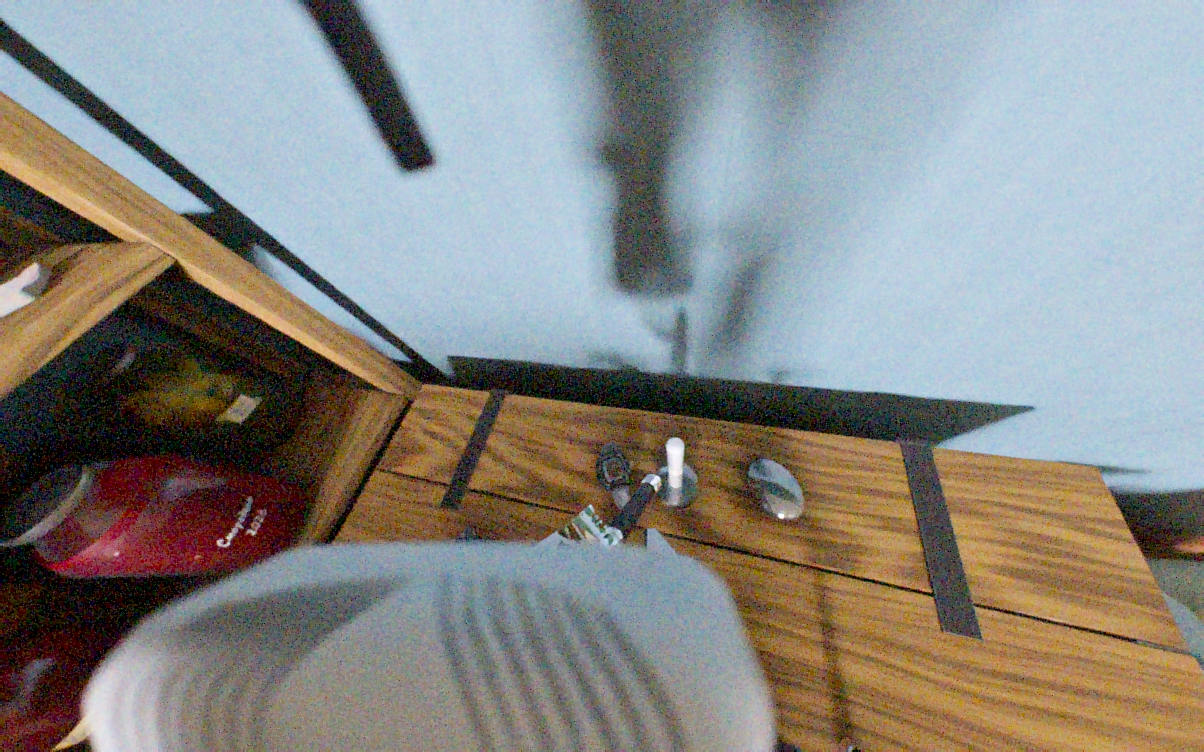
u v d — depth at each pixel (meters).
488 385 0.771
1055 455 0.500
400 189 0.327
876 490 0.371
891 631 0.309
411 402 0.685
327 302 0.577
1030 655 0.284
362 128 0.280
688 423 0.455
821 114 0.206
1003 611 0.317
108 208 0.311
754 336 0.408
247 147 0.323
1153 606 0.285
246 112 0.290
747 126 0.220
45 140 0.279
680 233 0.302
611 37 0.196
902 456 0.383
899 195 0.236
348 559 0.051
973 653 0.291
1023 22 0.159
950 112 0.192
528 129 0.251
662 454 0.440
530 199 0.305
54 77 0.301
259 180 0.358
